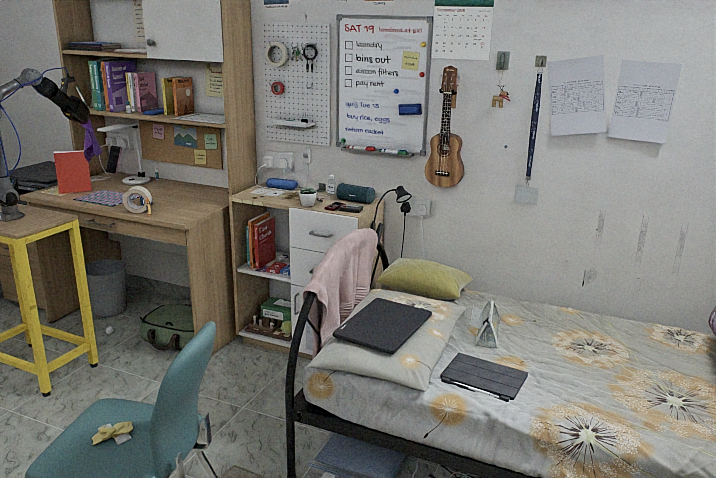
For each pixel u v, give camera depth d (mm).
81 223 3060
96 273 3576
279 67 2976
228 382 2908
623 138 2478
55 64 3577
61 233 3381
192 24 2820
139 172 3443
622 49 2382
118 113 3188
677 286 2568
